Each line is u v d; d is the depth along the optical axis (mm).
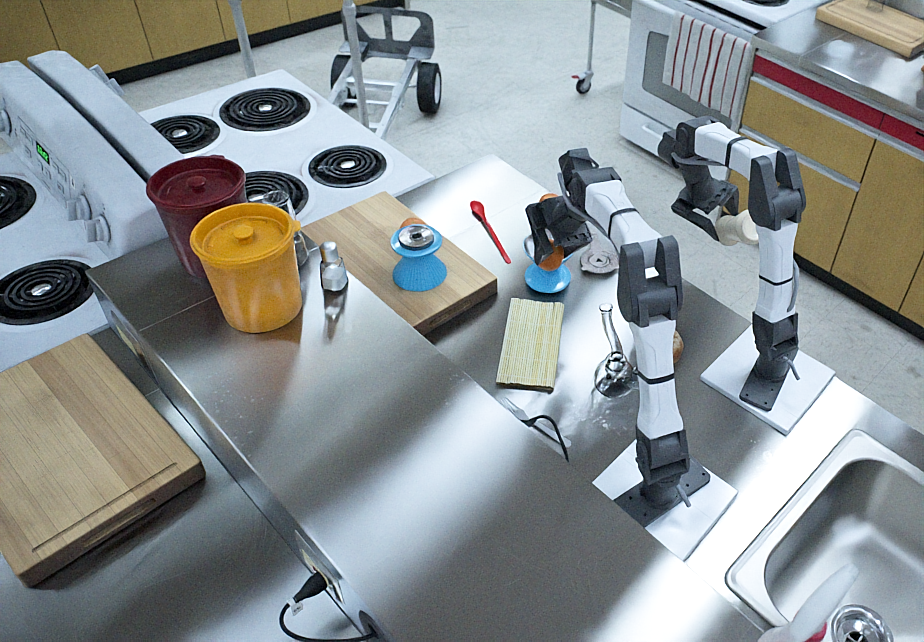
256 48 4396
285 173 2015
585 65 4634
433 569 1116
